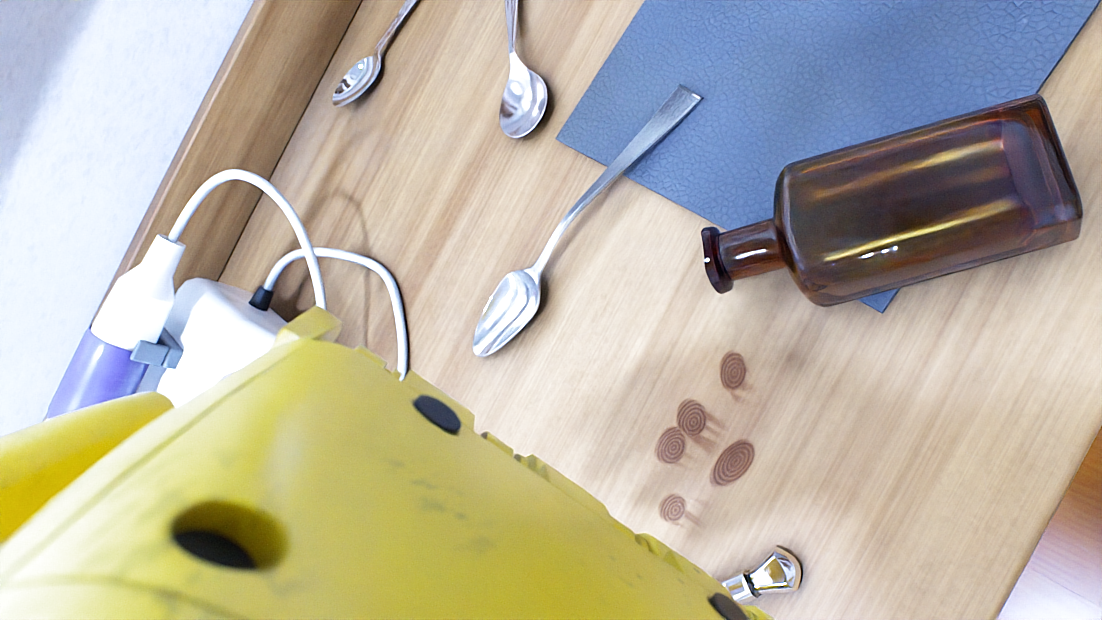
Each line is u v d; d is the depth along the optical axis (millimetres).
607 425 278
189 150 446
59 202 423
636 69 319
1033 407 198
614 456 272
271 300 446
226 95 449
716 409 254
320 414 53
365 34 473
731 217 269
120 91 424
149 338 364
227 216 480
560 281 313
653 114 306
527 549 56
